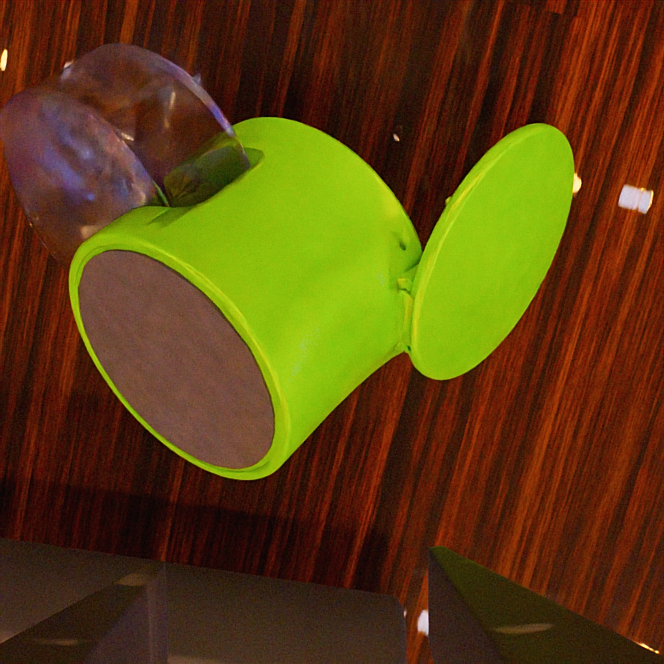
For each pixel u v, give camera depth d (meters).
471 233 0.290
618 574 0.393
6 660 0.075
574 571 0.391
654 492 0.385
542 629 0.078
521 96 0.345
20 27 0.329
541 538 0.387
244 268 0.252
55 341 0.356
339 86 0.340
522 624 0.079
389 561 0.385
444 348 0.306
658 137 0.351
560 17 0.339
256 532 0.379
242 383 0.256
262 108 0.340
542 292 0.362
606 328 0.367
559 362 0.369
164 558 0.379
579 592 0.393
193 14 0.331
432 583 0.098
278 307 0.252
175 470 0.370
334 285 0.267
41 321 0.354
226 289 0.246
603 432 0.377
